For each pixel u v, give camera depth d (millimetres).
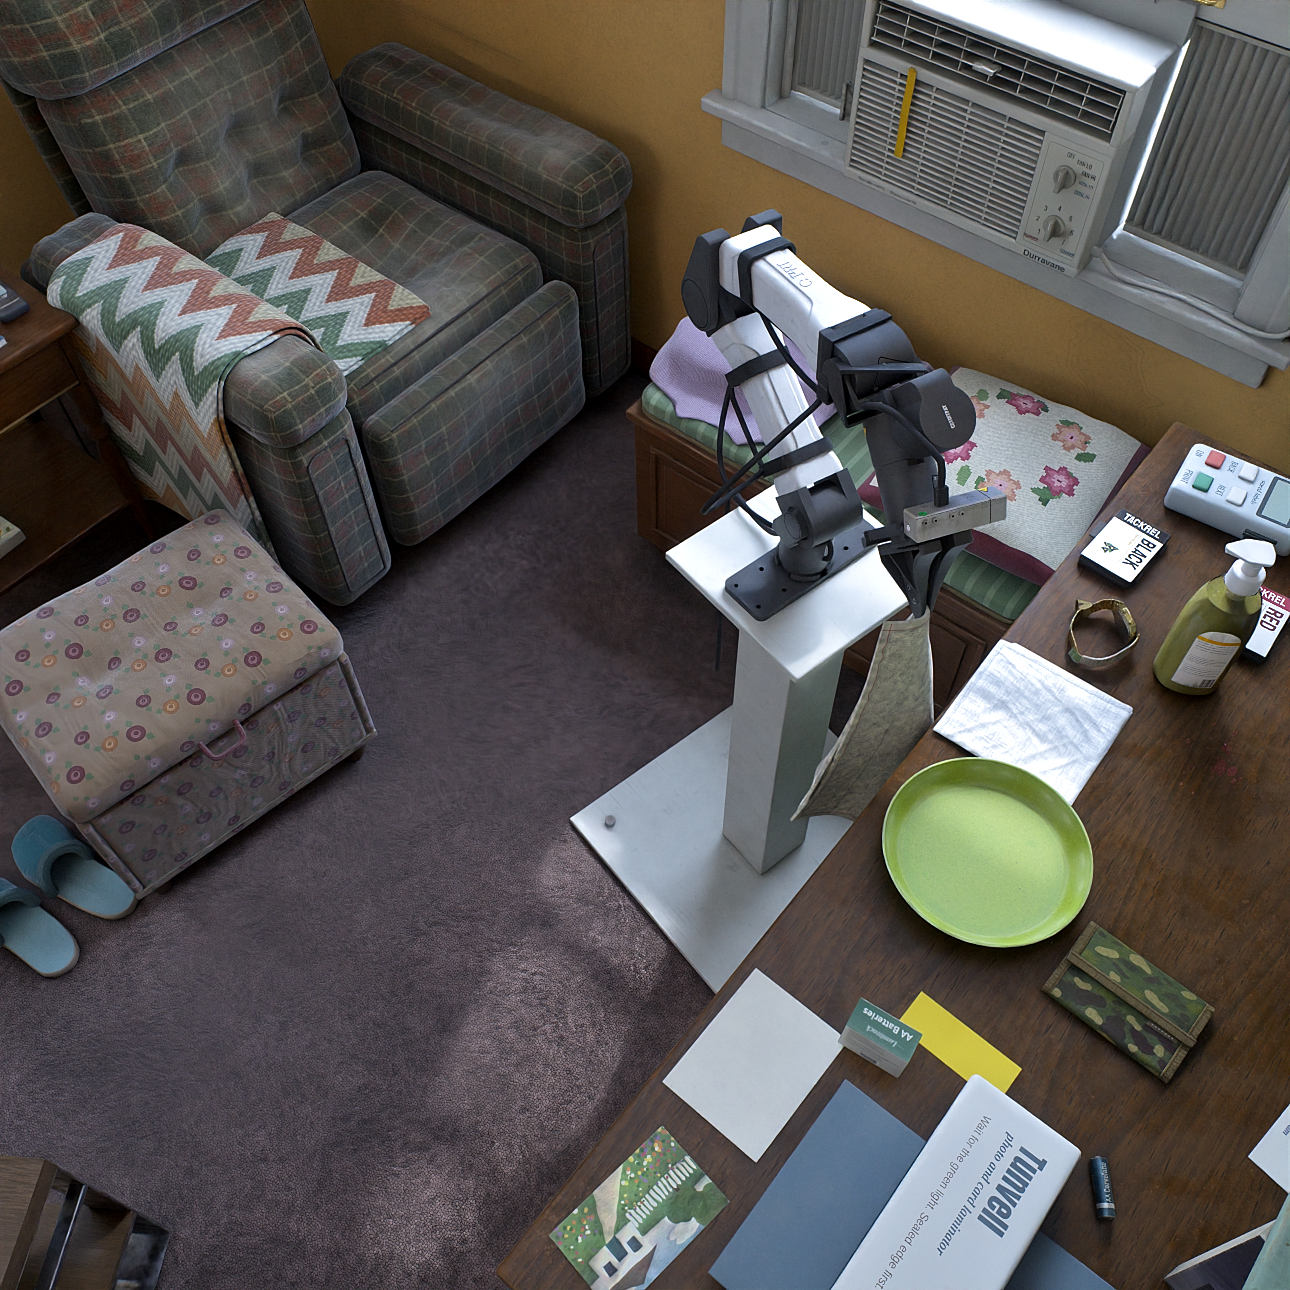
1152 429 1967
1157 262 1811
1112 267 1777
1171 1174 1075
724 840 2083
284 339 1921
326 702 1977
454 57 2482
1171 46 1601
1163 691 1362
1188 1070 1126
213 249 2243
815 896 1227
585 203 2182
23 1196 1368
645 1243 1046
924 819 1268
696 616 2370
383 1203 1771
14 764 2195
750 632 1424
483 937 2001
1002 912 1208
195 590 1920
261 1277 1717
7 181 2595
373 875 2065
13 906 2022
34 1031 1919
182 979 1965
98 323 1965
